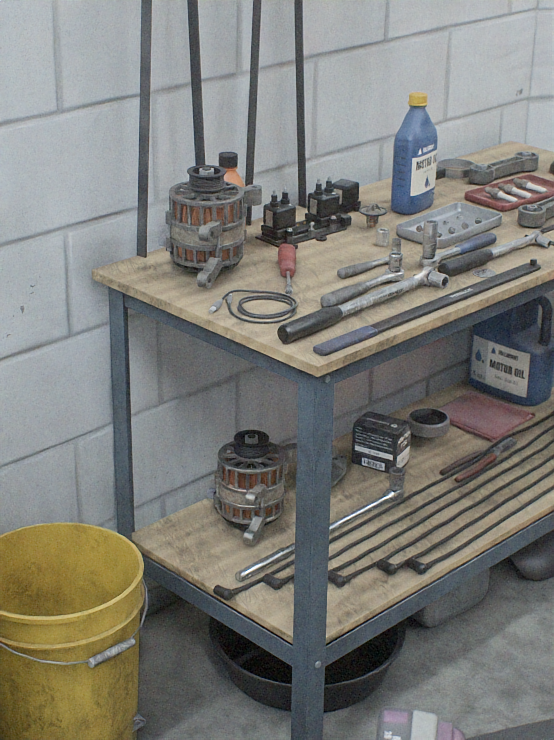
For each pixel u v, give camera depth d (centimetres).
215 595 262.5
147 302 246.6
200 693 276.8
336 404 321.3
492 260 262.2
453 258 262.8
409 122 278.5
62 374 262.1
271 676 281.3
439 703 275.1
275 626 252.3
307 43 279.7
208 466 297.8
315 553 238.2
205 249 246.6
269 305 241.7
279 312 237.2
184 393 286.2
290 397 309.4
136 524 288.0
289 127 283.5
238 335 231.7
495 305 253.5
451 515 286.8
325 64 285.2
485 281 251.1
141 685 278.8
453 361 348.2
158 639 292.3
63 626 236.8
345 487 296.3
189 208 244.2
